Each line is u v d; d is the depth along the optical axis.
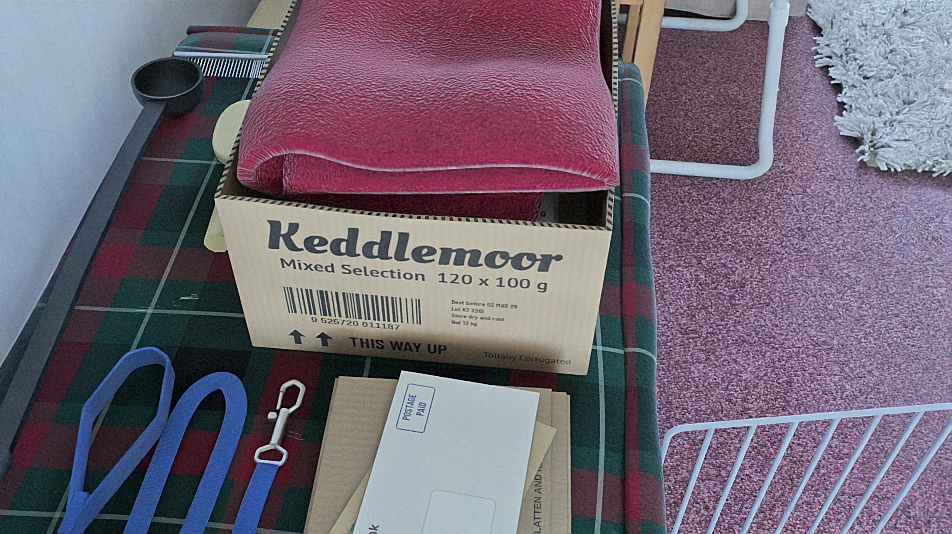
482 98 0.689
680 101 1.957
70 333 0.823
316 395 0.780
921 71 1.994
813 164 1.827
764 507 1.322
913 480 0.856
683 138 1.875
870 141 1.865
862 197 1.765
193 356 0.806
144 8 1.220
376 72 0.722
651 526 0.703
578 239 0.675
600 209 0.772
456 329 0.764
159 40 1.274
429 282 0.723
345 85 0.699
